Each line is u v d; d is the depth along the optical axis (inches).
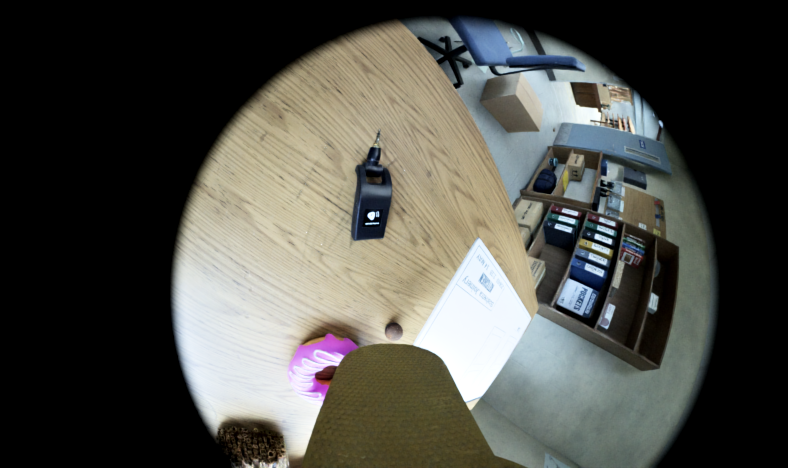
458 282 11.84
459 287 12.11
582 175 68.54
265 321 4.90
